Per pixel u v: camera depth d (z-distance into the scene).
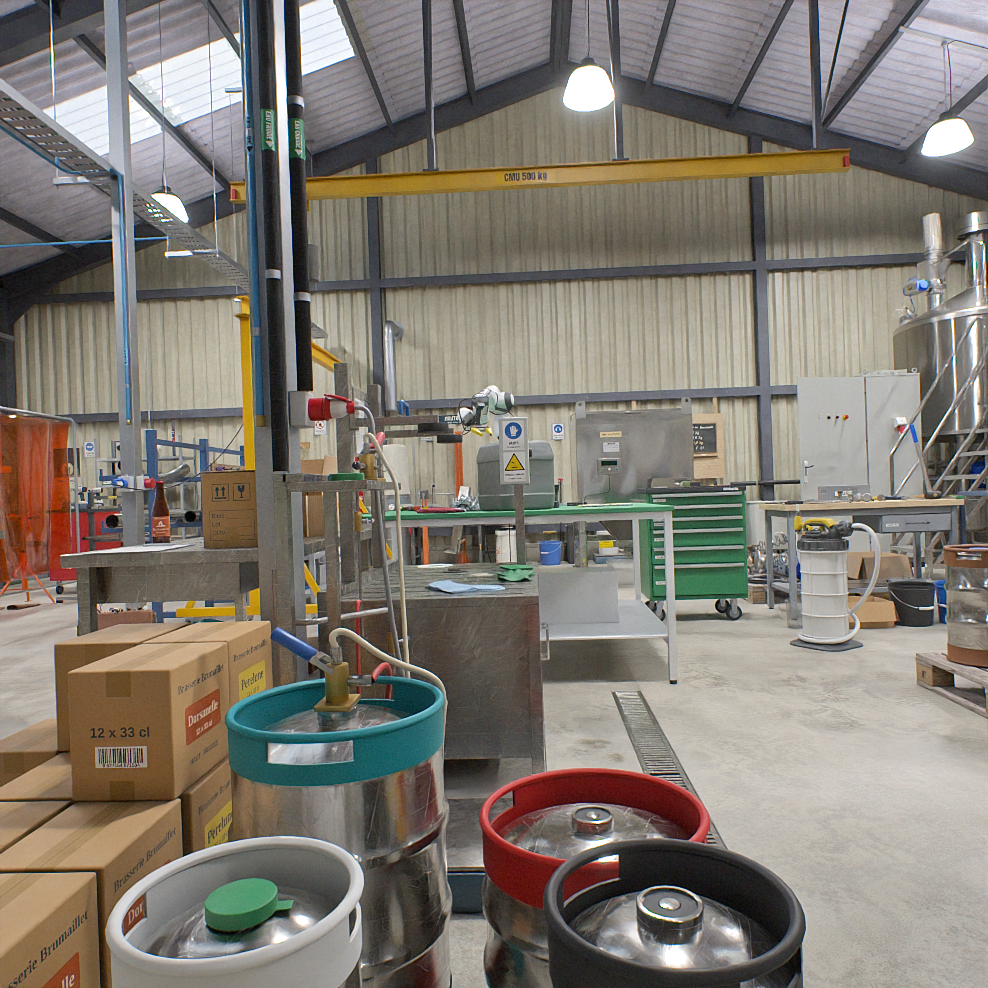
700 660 4.056
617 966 0.695
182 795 1.423
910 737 2.722
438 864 1.267
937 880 1.743
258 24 2.035
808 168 6.236
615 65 6.275
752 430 10.286
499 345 10.465
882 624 4.766
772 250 10.284
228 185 10.235
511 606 2.347
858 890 1.712
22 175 8.632
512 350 10.465
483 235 10.437
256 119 2.092
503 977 1.174
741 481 10.129
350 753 1.190
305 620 2.075
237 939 0.801
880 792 2.249
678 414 7.093
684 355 10.362
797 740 2.732
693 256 10.324
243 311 5.343
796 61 8.933
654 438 7.101
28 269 10.563
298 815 1.140
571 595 4.020
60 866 1.147
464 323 10.455
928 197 10.183
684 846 0.923
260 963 0.727
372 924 1.157
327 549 2.038
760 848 1.927
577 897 0.898
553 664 4.083
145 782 1.388
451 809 1.994
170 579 2.357
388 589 2.143
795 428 10.260
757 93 9.794
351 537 2.615
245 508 2.347
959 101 8.718
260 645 1.847
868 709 3.075
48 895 1.061
